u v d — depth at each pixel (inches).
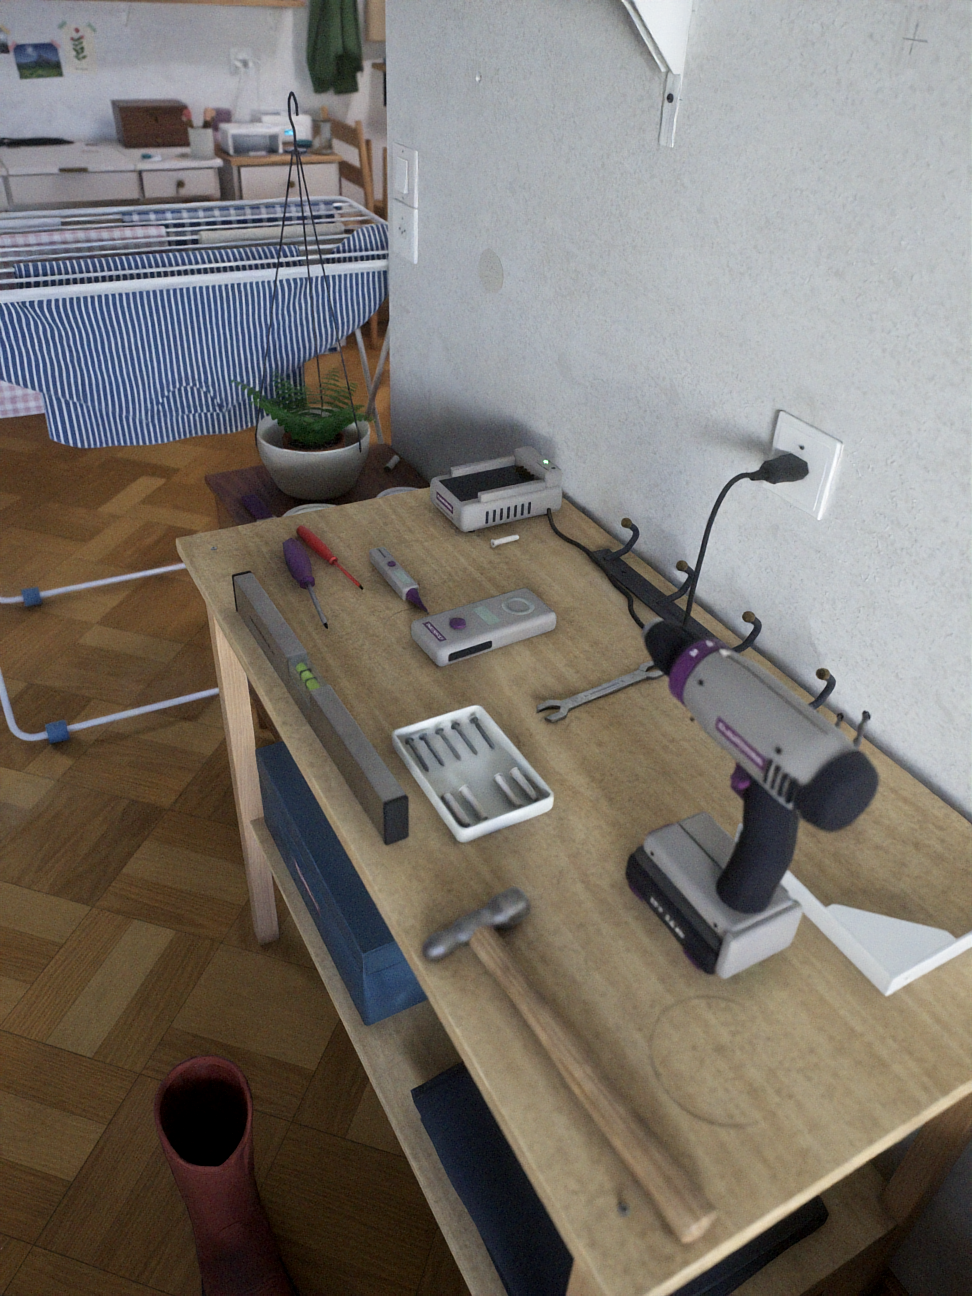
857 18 32.98
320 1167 54.63
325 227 79.69
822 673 39.37
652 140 43.21
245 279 69.92
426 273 65.64
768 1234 40.05
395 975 47.31
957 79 30.50
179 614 97.32
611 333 49.38
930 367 33.90
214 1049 60.01
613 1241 23.75
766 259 39.18
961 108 30.62
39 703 85.29
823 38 34.32
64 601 98.09
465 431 66.49
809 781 24.24
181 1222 51.95
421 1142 44.09
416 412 72.79
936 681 37.08
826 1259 41.02
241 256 72.20
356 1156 55.23
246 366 76.22
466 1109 43.80
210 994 63.07
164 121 138.06
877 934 30.62
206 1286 47.40
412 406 73.16
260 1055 59.85
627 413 49.90
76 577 101.74
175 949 65.68
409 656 42.53
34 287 66.58
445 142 59.06
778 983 29.98
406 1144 43.98
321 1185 53.85
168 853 72.39
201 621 96.55
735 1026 28.69
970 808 37.18
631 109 43.90
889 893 33.12
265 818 58.61
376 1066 46.93
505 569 48.84
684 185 42.17
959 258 31.94
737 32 37.57
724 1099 26.85
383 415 140.07
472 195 57.86
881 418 36.24
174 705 86.03
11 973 63.54
